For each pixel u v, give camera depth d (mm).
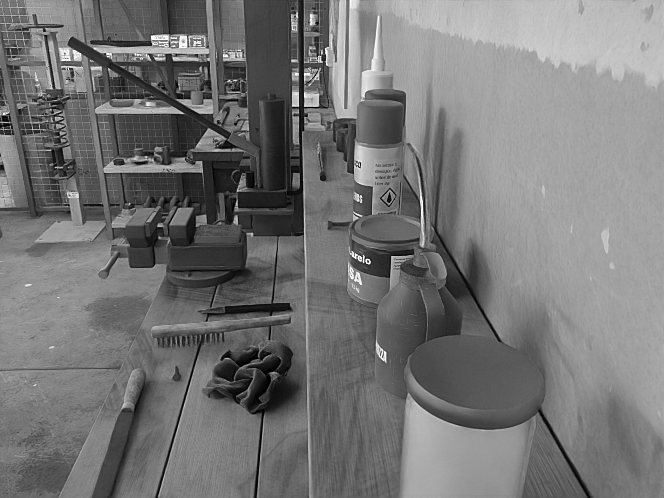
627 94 378
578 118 444
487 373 356
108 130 4262
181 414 971
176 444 905
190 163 3885
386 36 1425
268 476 848
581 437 444
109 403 994
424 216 495
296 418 965
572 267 456
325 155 1322
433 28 924
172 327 1142
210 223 2745
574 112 451
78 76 4228
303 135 1509
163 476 855
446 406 330
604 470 411
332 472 443
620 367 389
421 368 360
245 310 1278
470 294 712
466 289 723
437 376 353
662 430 344
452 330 499
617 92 389
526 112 547
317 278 747
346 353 591
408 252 650
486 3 661
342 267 778
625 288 382
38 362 2685
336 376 555
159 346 1157
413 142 1096
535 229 528
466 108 744
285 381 1057
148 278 3490
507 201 599
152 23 3978
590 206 427
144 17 3961
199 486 828
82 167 4357
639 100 364
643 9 359
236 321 1165
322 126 3029
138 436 921
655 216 349
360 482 434
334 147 1393
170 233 1354
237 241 1394
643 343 362
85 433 2256
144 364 1100
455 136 798
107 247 3909
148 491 820
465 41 746
